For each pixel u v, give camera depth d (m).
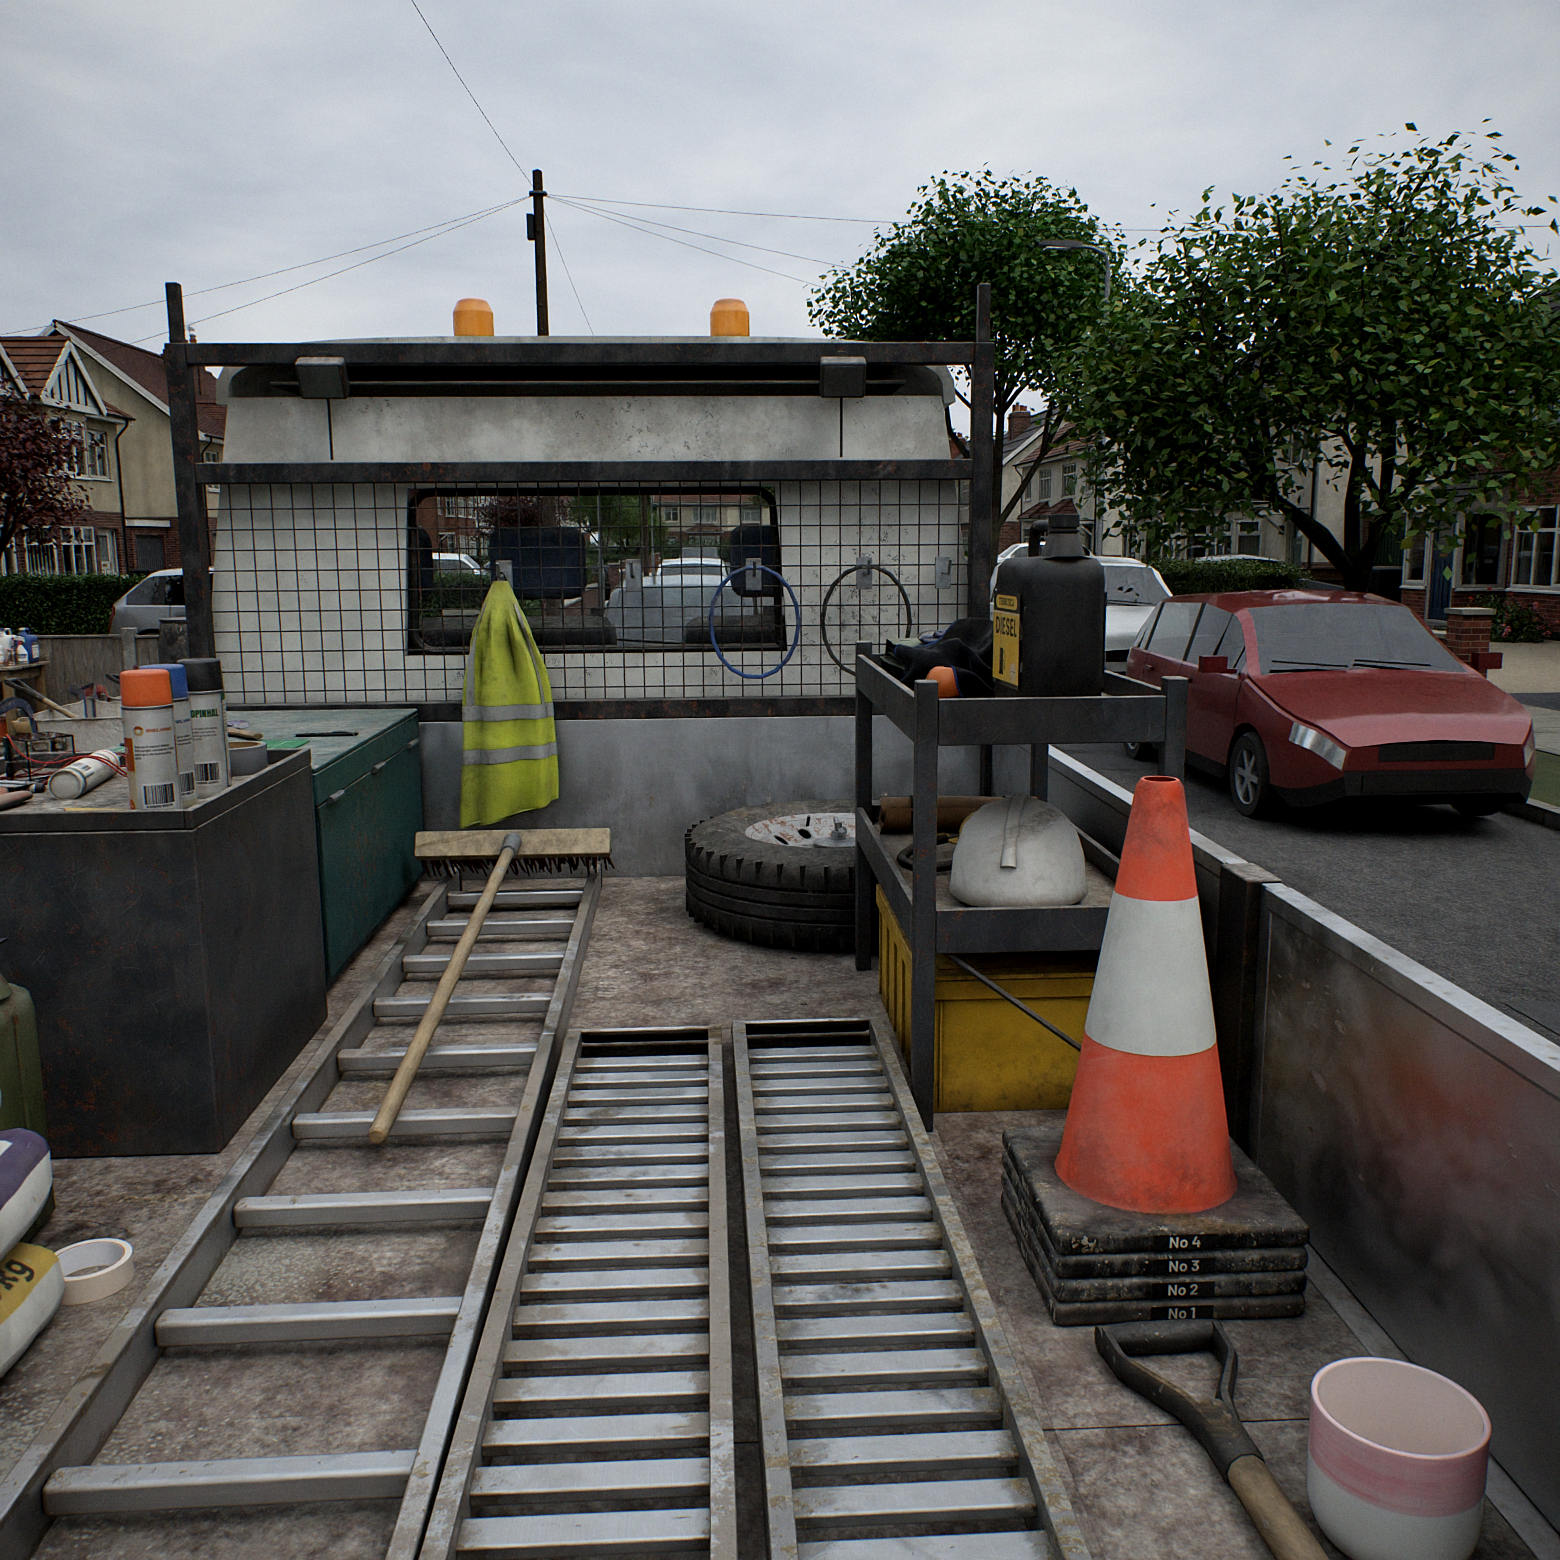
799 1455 1.223
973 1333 1.415
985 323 3.377
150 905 1.886
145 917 1.888
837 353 3.332
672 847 3.546
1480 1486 1.124
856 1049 2.197
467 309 3.803
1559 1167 1.173
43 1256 1.504
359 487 3.423
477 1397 1.277
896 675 2.513
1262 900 1.792
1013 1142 1.713
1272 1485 1.199
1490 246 11.918
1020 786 3.191
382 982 2.529
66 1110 1.928
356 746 2.810
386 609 3.434
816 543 3.507
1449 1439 1.204
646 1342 1.397
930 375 3.550
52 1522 1.212
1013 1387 1.286
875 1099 2.000
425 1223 1.749
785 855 2.869
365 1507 1.234
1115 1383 1.406
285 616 3.467
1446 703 8.577
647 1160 1.825
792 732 3.513
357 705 3.442
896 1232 1.615
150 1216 1.773
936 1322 1.429
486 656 3.337
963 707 1.900
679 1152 1.832
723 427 3.447
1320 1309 1.537
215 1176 1.884
